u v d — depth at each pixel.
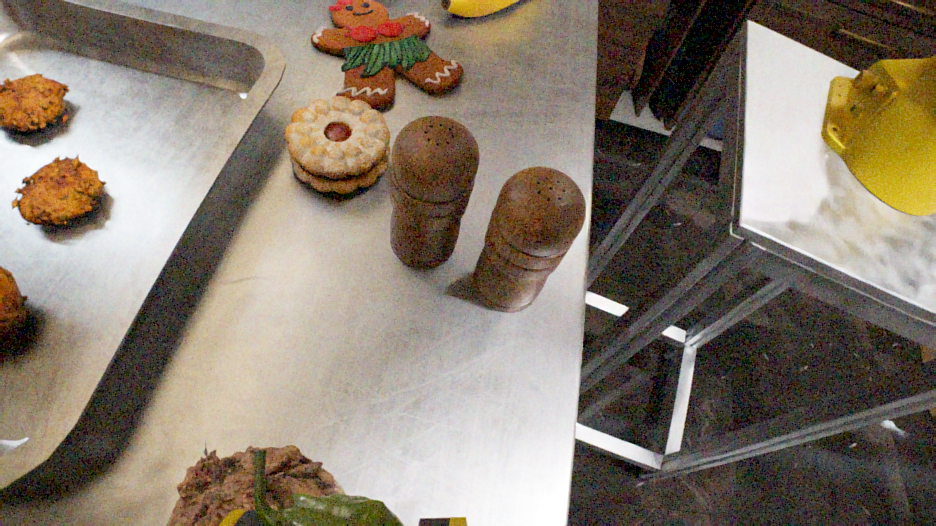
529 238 0.238
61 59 0.350
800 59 0.618
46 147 0.309
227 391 0.258
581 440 1.119
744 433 0.861
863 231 0.468
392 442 0.262
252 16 0.413
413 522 0.243
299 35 0.410
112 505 0.219
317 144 0.317
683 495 1.224
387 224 0.330
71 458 0.225
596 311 1.322
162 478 0.230
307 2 0.435
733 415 1.363
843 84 0.592
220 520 0.165
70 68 0.347
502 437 0.273
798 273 0.462
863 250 0.454
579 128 0.410
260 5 0.422
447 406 0.277
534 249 0.244
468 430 0.272
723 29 1.428
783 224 0.449
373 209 0.334
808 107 0.561
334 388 0.270
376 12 0.429
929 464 1.388
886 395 0.587
